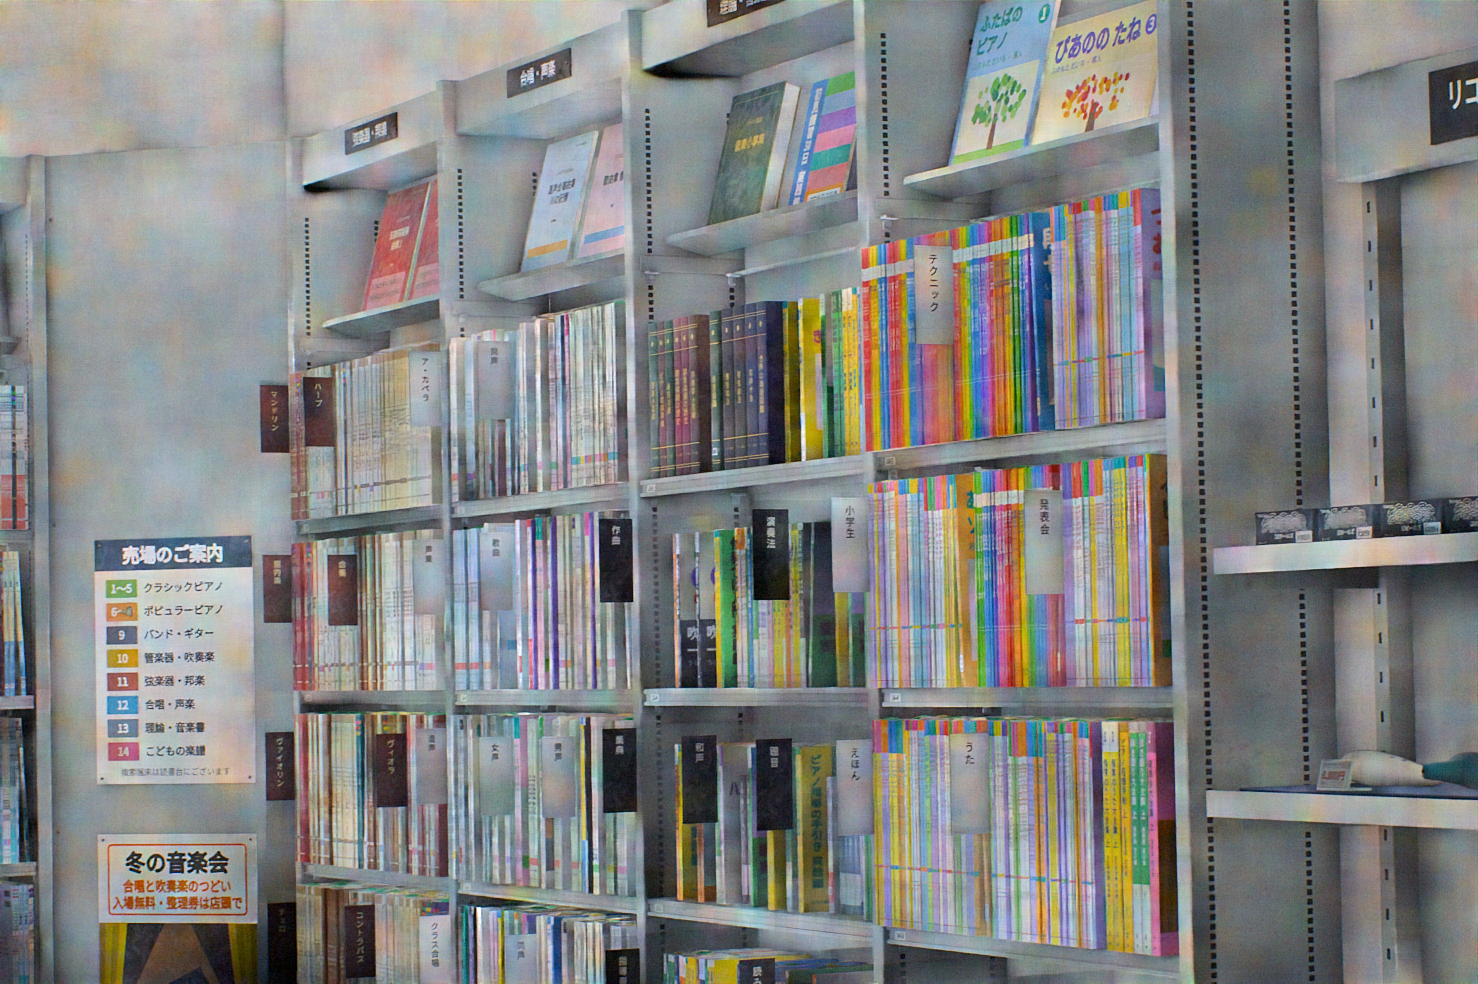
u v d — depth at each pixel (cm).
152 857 771.8
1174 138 479.1
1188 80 480.6
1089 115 523.3
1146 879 481.1
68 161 783.7
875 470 548.1
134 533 776.0
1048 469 502.6
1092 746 493.1
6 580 773.4
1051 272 507.4
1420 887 467.3
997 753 514.1
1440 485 464.0
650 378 619.2
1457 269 461.2
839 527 544.0
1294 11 489.0
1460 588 460.5
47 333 783.7
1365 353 481.4
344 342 766.6
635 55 622.5
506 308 696.4
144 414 776.3
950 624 525.1
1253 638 481.1
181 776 770.5
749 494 628.7
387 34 780.1
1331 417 487.9
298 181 764.1
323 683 741.7
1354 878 483.2
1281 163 486.9
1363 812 428.3
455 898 686.4
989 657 515.7
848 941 597.8
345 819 731.6
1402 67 458.2
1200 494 481.8
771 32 588.1
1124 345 485.7
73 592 779.7
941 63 556.9
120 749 774.9
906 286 536.2
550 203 690.1
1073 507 496.7
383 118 724.2
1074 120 526.7
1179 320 478.1
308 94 821.1
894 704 543.2
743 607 591.3
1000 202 557.0
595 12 689.3
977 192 547.9
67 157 783.8
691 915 602.4
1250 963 478.5
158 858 771.4
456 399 682.6
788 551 568.2
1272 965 480.1
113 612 776.5
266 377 768.2
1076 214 496.5
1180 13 480.5
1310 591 485.7
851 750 543.2
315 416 736.1
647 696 617.1
